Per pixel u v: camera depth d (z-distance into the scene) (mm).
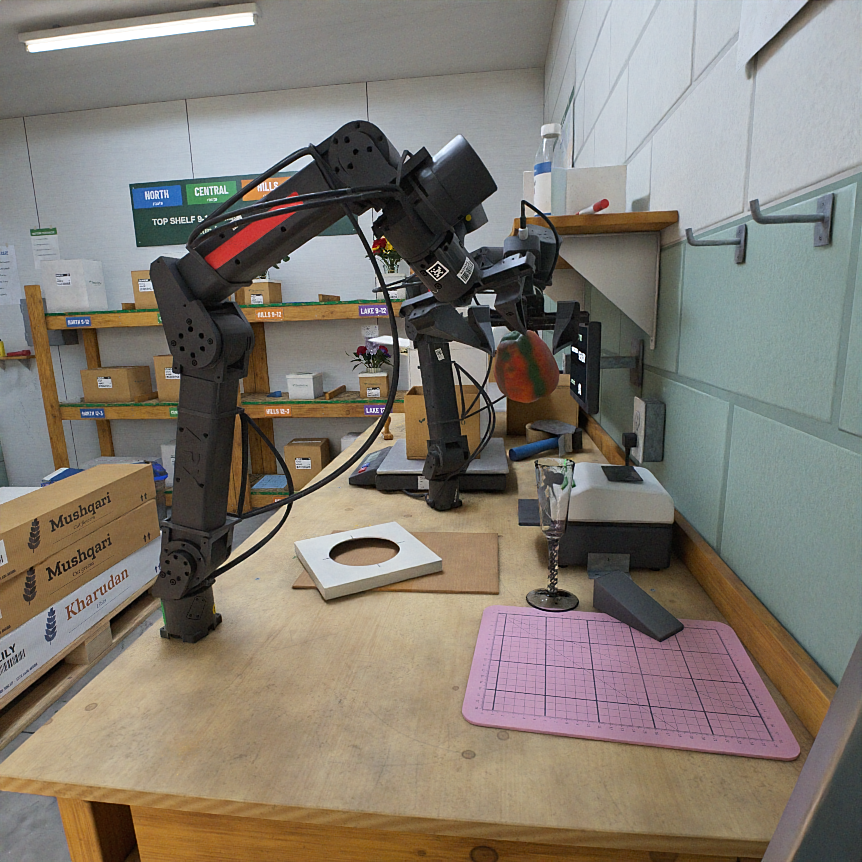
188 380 599
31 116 3740
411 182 515
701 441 819
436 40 2943
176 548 642
